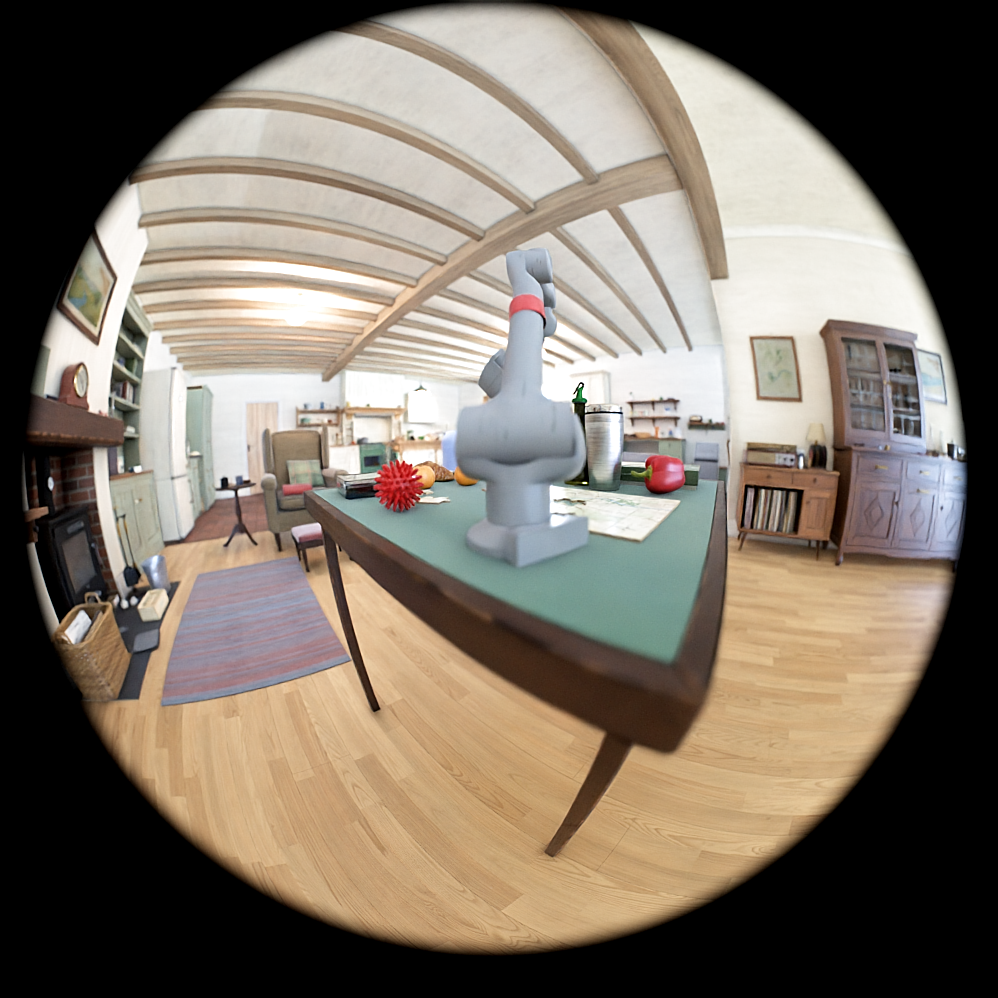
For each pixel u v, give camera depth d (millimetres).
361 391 6085
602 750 165
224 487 1814
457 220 1602
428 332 4149
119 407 930
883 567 617
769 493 1501
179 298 1317
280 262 1554
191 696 408
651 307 2977
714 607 131
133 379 1031
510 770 492
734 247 1478
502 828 311
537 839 273
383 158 901
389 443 5084
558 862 200
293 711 578
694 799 263
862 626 415
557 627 141
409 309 2917
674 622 128
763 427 1724
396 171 1041
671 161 726
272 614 1093
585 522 263
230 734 370
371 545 275
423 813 342
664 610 142
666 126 453
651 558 220
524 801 390
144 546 1096
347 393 5843
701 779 314
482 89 450
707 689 75
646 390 4861
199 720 342
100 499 544
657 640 117
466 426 259
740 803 176
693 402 4246
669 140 539
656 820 249
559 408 244
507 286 2768
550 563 229
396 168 1014
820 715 250
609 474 549
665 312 3035
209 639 741
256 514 3131
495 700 768
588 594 174
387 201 1249
